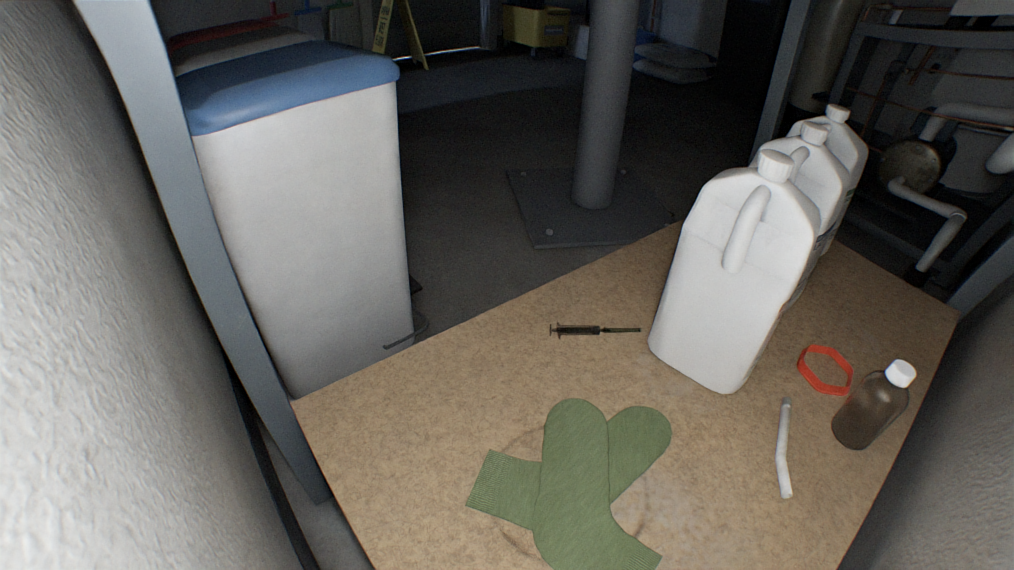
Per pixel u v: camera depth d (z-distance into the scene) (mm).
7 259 147
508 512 454
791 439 518
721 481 480
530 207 1342
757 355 529
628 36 1027
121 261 294
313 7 2310
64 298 178
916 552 346
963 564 288
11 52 227
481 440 525
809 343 651
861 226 1308
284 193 580
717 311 532
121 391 207
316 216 634
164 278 452
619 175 1534
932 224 1307
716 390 575
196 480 273
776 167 443
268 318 671
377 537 428
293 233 623
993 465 346
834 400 563
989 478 337
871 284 779
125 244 321
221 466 368
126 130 464
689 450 514
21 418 122
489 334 657
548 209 1337
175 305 467
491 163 1597
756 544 418
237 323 421
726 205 508
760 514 444
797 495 458
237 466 441
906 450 572
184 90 528
